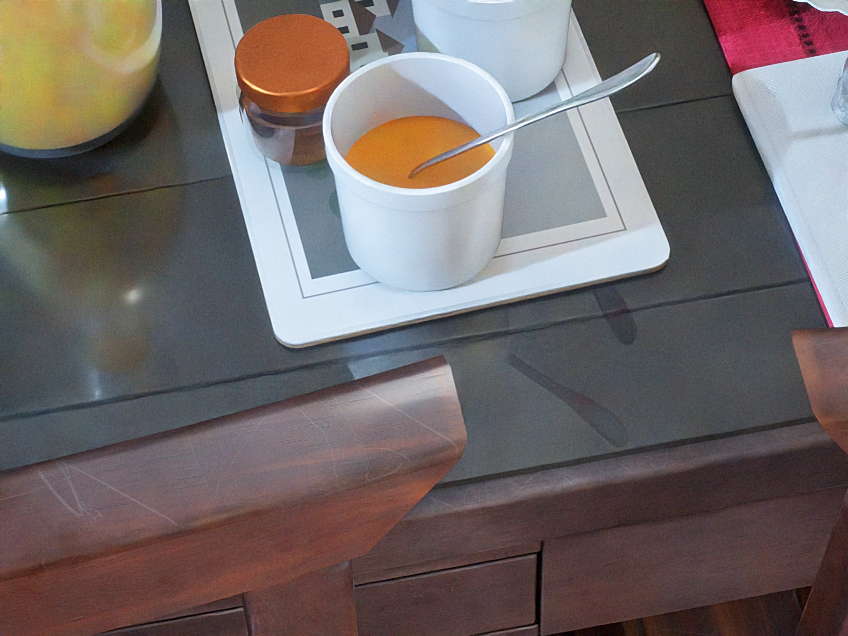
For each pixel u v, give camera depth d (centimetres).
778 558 111.4
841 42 117.2
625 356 106.1
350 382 67.9
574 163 112.2
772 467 103.7
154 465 66.3
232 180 113.6
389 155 107.2
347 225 106.2
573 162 112.3
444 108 108.0
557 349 106.5
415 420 67.1
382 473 66.5
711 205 111.7
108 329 108.0
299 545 69.1
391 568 104.8
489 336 107.5
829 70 114.9
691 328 107.0
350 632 76.7
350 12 119.2
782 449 102.8
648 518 105.2
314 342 106.1
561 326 107.4
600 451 102.8
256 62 108.7
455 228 103.4
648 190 112.4
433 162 105.1
